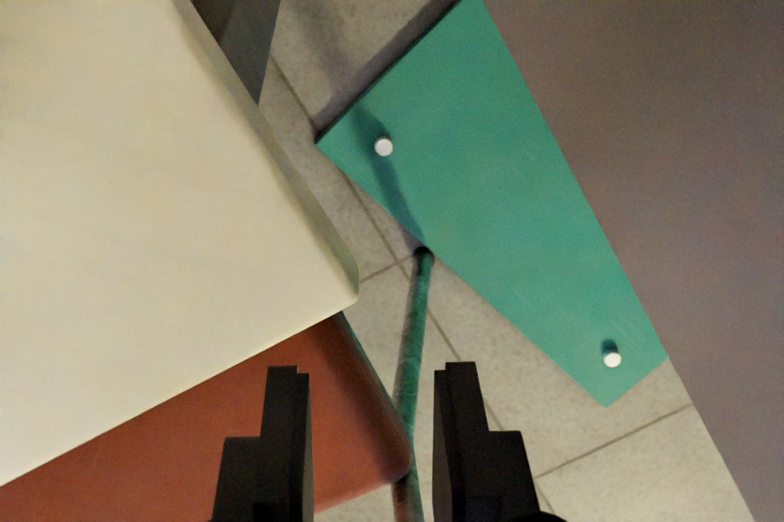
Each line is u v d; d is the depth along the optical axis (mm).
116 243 389
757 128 209
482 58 1117
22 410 415
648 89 205
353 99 1143
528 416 1313
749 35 202
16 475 428
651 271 221
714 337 228
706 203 215
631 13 199
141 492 775
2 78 363
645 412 1318
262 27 599
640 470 1352
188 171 379
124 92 366
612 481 1358
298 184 396
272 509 162
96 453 760
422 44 1109
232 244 391
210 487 776
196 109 370
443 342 1266
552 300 1236
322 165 1171
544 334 1253
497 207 1186
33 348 405
